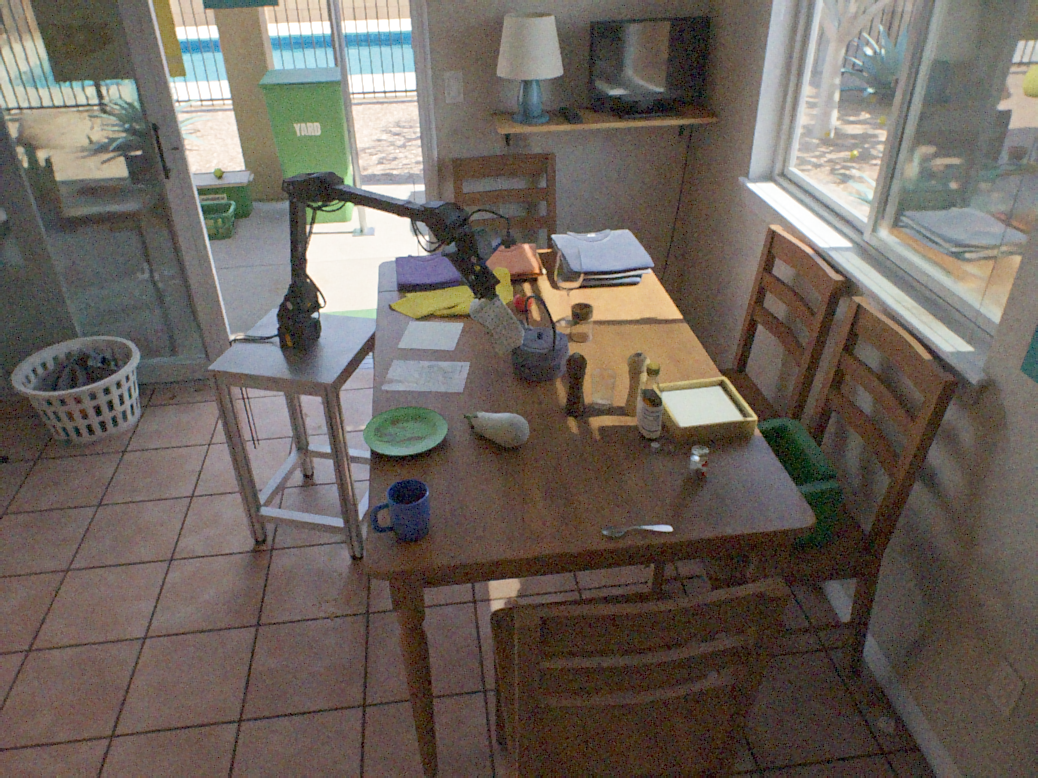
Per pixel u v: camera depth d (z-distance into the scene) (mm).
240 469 2471
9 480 2955
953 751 1862
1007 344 1576
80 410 3120
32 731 2065
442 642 2286
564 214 3318
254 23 4995
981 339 1764
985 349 1726
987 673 1718
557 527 1587
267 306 4158
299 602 2424
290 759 1986
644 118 2941
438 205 1859
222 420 2378
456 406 1964
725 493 1667
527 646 1162
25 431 3224
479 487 1697
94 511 2799
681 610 1152
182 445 3124
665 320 2332
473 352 2191
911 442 1759
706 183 3154
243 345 2398
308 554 2599
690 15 2971
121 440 3159
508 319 1997
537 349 2025
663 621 1158
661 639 1178
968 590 1758
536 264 2583
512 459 1778
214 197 5172
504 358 2160
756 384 2828
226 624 2356
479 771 1950
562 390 2018
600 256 2586
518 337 2011
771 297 2644
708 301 3244
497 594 2438
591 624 1151
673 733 1525
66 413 3136
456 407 1960
